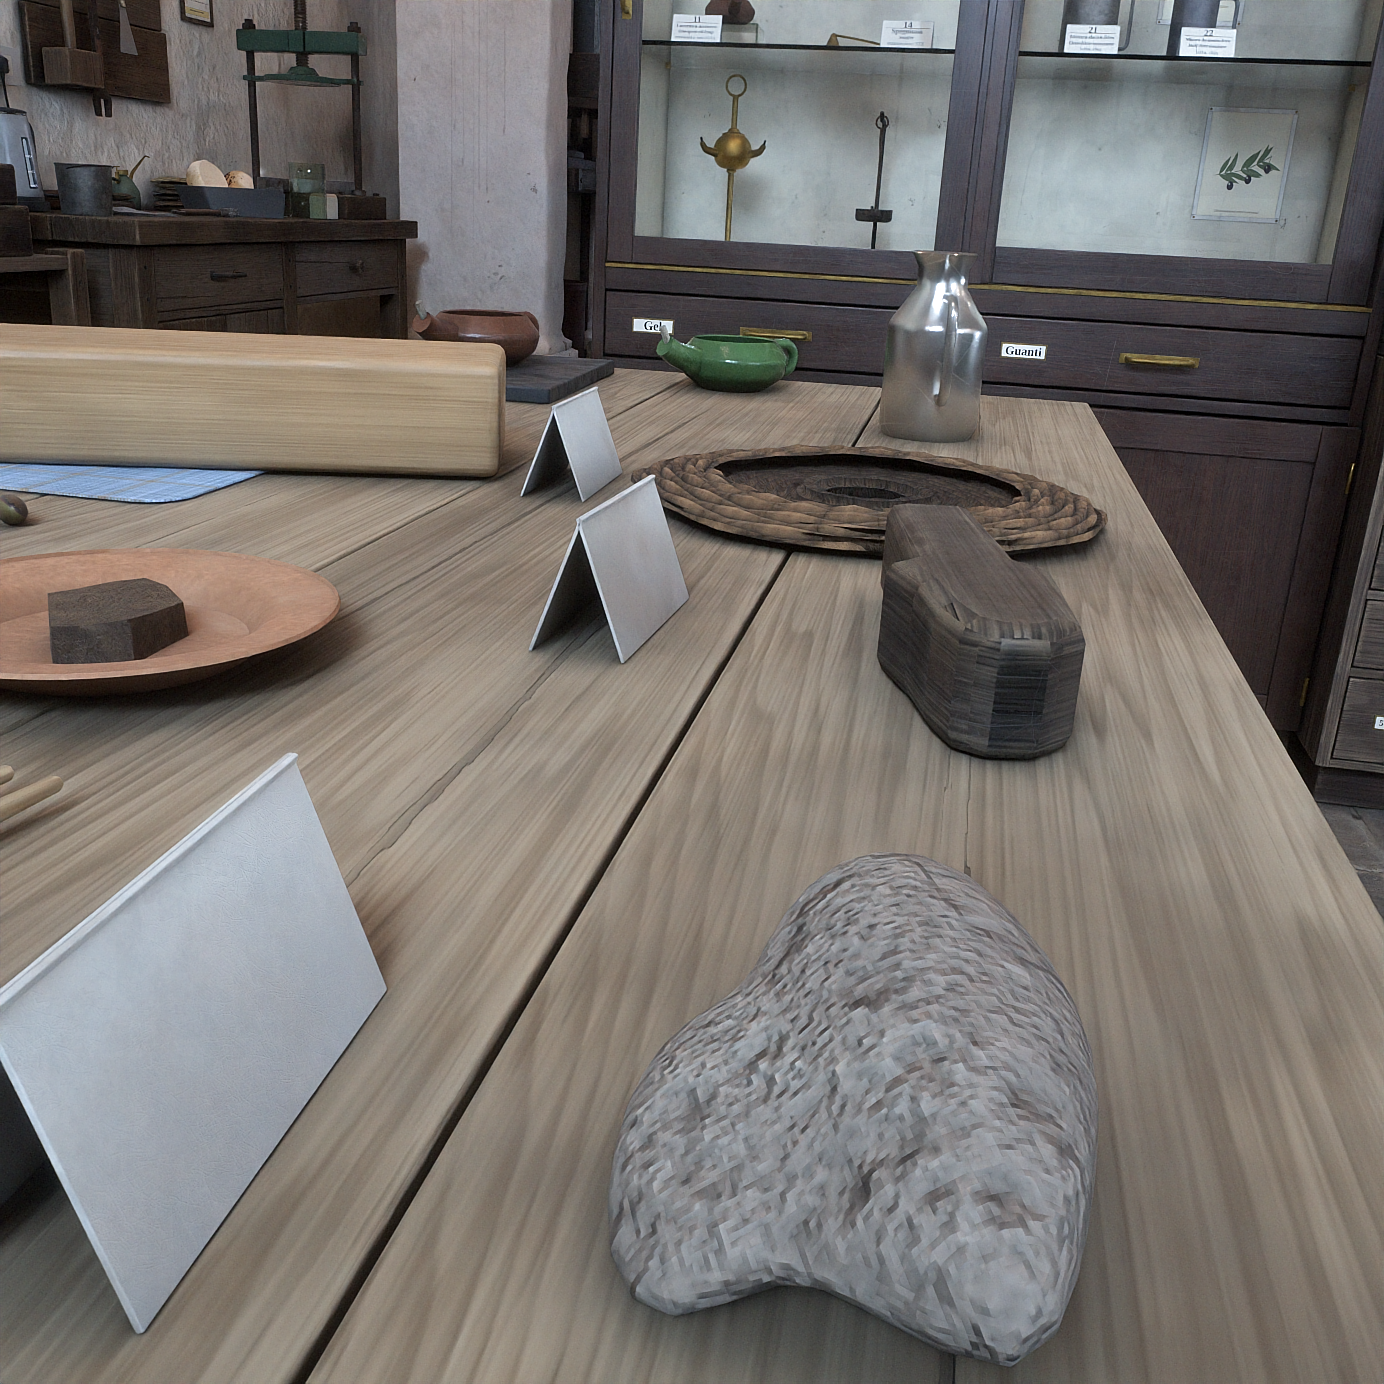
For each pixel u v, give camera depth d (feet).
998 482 2.405
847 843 1.072
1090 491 2.564
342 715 1.279
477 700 1.335
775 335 7.620
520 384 3.330
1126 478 2.718
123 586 1.435
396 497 2.208
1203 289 7.298
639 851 1.040
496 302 15.639
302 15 13.435
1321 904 1.013
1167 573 1.976
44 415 2.239
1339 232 7.091
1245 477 7.414
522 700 1.342
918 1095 0.573
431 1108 0.735
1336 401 7.239
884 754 1.254
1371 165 6.954
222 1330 0.586
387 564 1.807
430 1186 0.677
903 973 0.631
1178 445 7.413
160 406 2.252
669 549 1.681
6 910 0.911
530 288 15.510
